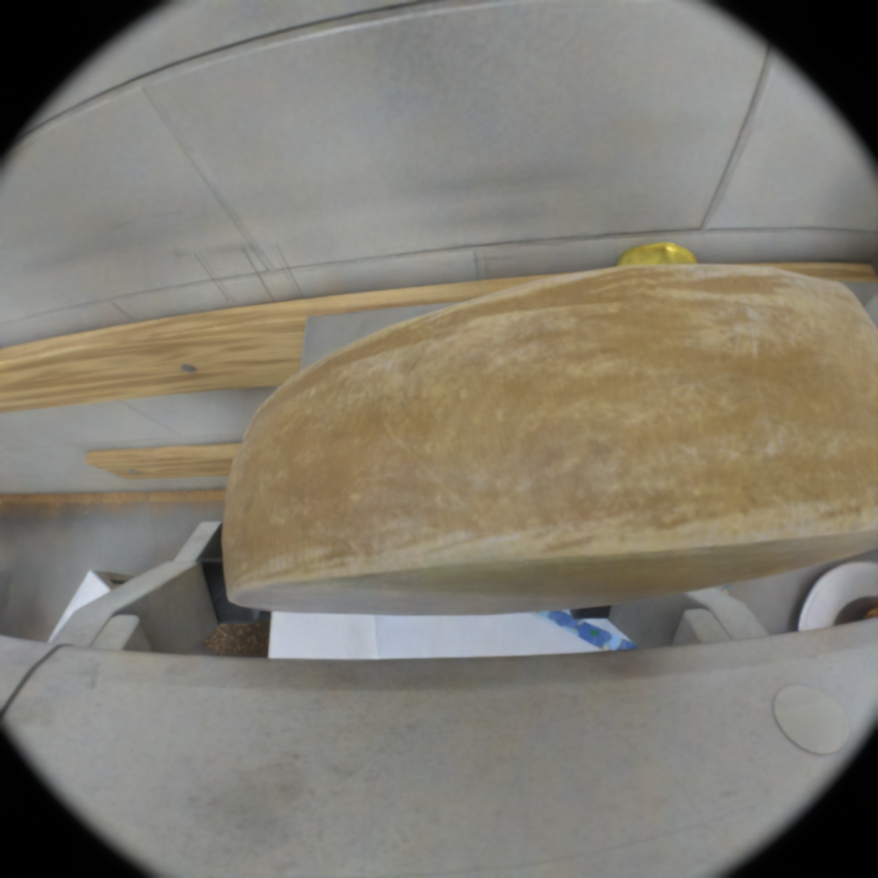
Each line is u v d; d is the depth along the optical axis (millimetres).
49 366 537
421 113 285
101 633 69
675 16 214
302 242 397
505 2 218
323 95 271
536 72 257
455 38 239
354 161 320
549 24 229
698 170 318
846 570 270
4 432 835
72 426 807
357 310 453
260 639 1100
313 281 447
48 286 432
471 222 377
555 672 58
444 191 347
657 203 351
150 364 542
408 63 253
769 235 373
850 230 353
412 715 52
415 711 52
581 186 339
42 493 1356
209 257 410
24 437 863
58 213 343
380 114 286
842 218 342
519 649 306
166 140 293
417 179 336
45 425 801
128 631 70
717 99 262
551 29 232
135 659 57
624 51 240
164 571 85
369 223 378
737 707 51
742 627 73
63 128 268
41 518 1328
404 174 332
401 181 338
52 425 801
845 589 274
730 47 226
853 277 383
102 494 1319
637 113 279
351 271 434
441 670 58
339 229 383
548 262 421
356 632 327
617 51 241
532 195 349
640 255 307
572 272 434
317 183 338
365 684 56
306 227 380
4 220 338
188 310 486
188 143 297
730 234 376
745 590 295
